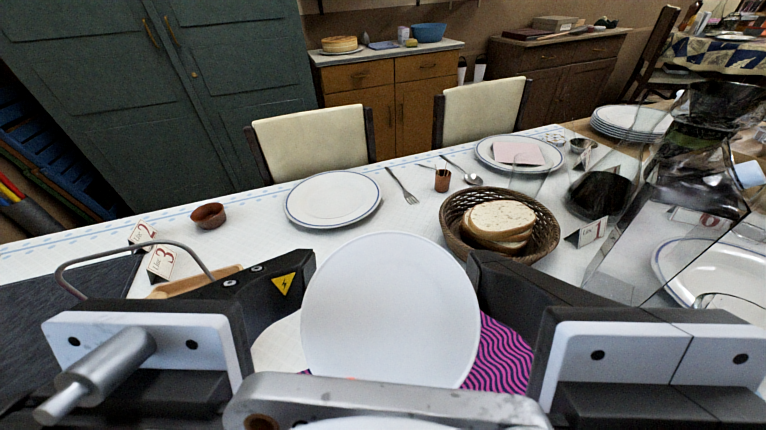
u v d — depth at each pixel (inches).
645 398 2.21
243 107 56.58
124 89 48.62
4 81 55.89
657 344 2.21
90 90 47.24
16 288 20.22
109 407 2.30
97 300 2.76
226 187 66.09
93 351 2.13
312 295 4.41
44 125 57.67
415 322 4.32
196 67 50.13
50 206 59.79
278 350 15.81
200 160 60.18
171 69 49.15
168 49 47.02
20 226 52.76
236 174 64.91
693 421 2.04
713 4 94.00
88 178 62.66
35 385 14.92
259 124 26.58
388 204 25.75
